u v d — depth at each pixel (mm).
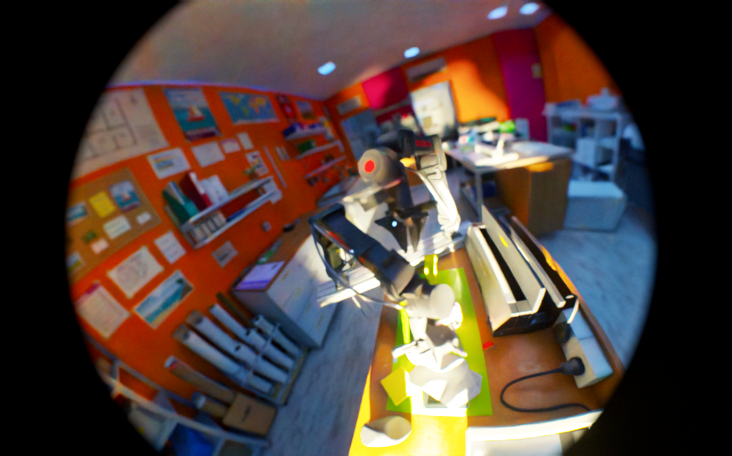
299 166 2672
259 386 1138
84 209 482
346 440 831
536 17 1365
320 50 1729
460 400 289
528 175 1216
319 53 1790
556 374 245
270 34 1110
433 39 2167
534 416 208
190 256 1129
